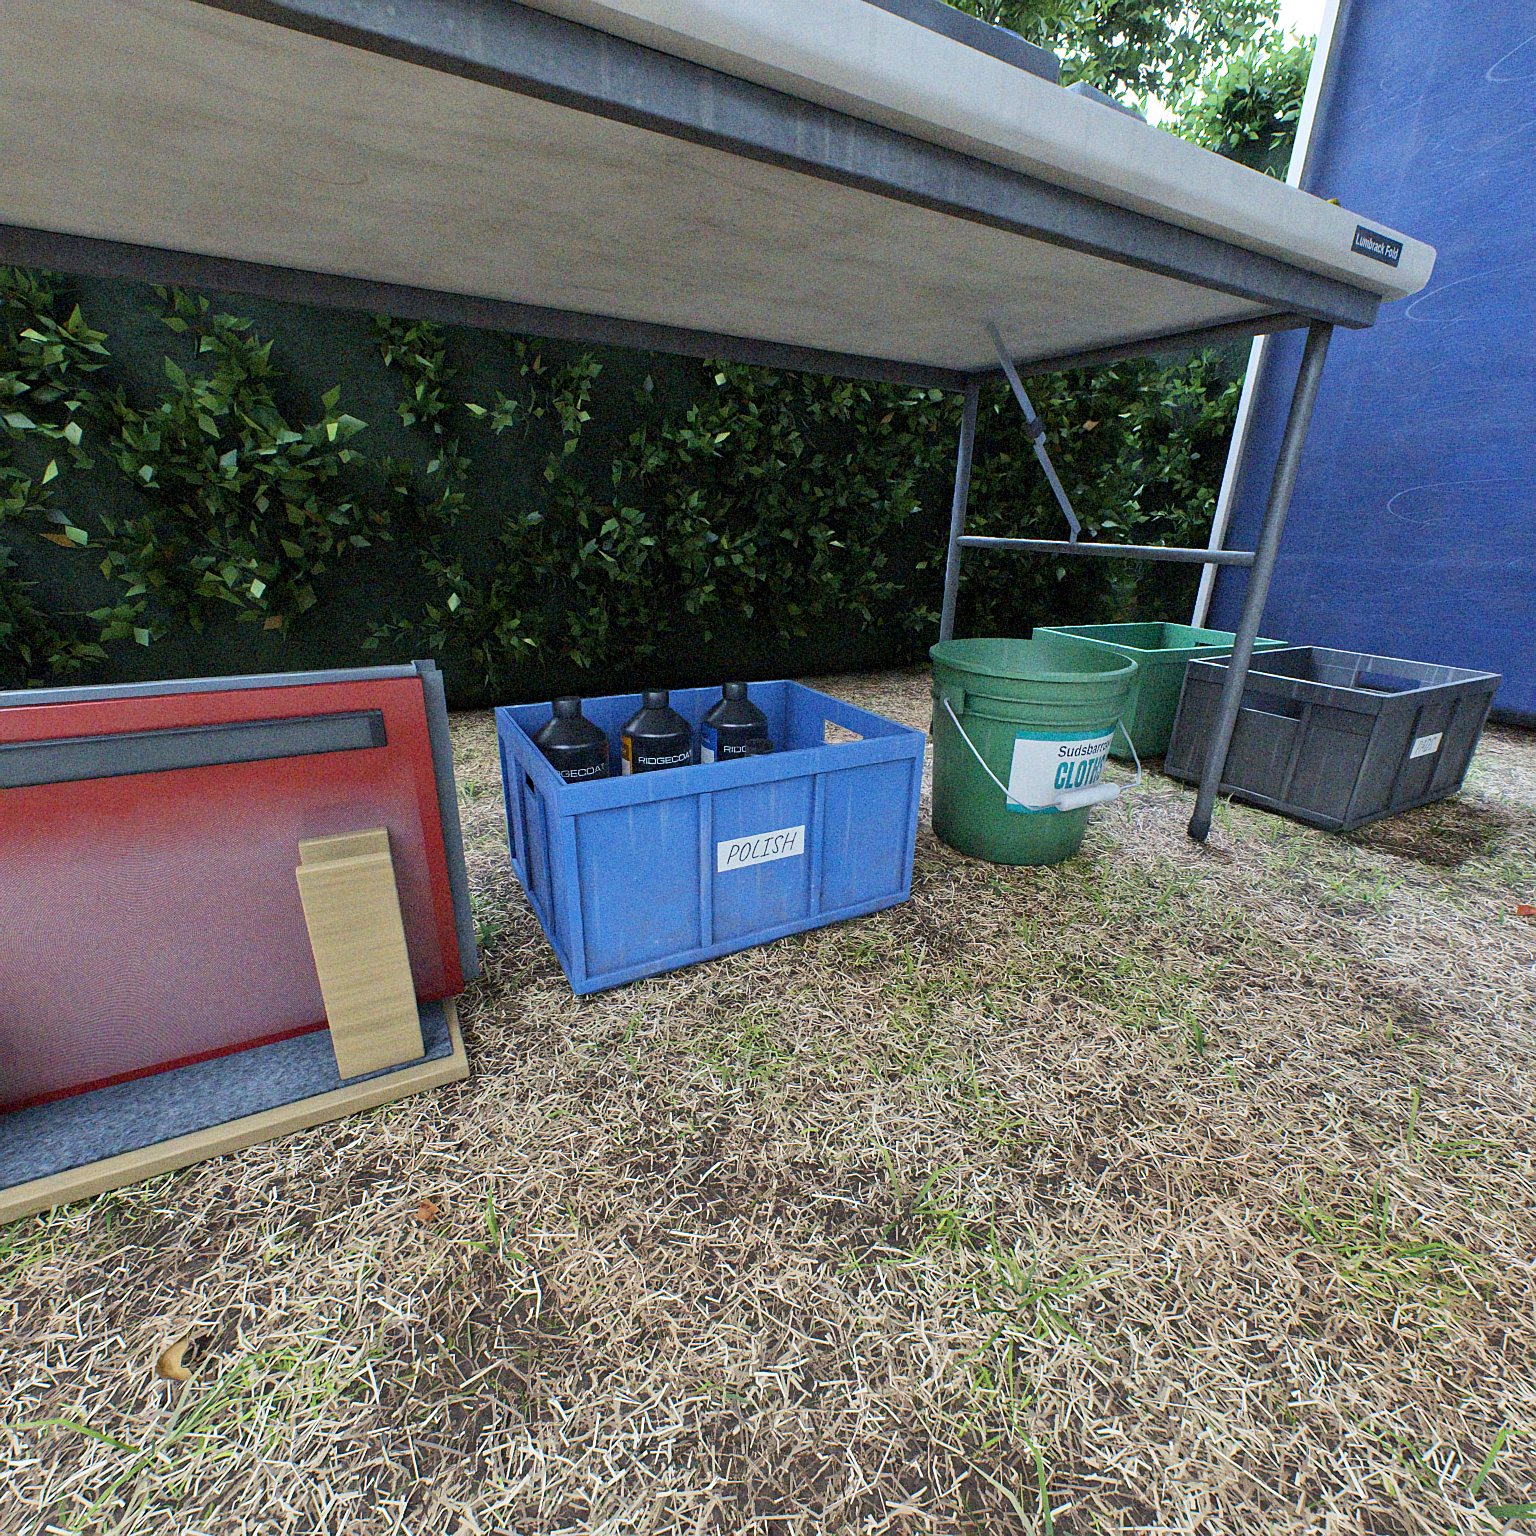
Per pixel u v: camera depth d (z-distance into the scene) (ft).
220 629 4.496
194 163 1.965
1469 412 5.296
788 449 5.944
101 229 2.476
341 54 1.467
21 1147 1.659
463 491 4.906
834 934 2.711
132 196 2.194
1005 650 3.689
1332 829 3.718
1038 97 1.724
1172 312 3.101
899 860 2.798
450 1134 1.810
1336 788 3.658
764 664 6.486
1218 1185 1.727
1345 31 5.579
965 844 3.344
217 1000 1.882
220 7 1.169
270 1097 1.816
